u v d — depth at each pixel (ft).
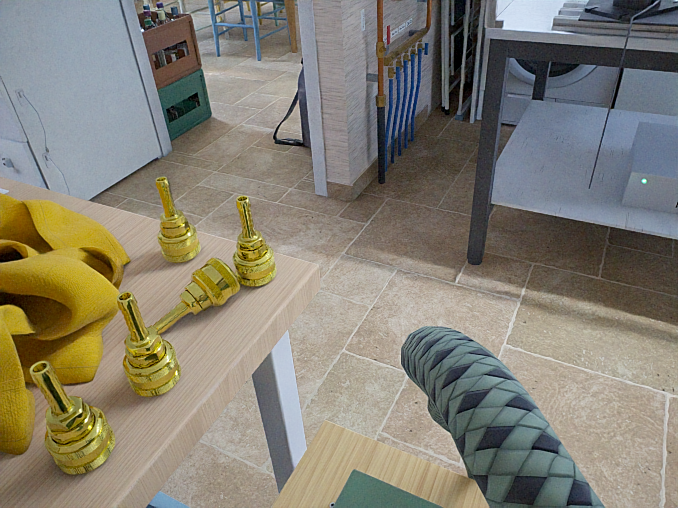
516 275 5.865
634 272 5.800
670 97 7.511
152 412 1.128
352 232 6.689
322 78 6.419
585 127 6.941
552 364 4.855
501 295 5.628
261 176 7.978
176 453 1.101
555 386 4.659
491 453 0.249
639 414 4.392
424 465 1.497
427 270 6.015
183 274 1.497
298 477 1.489
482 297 5.613
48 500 0.983
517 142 6.705
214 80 11.520
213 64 12.408
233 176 8.027
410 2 7.510
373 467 1.500
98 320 1.271
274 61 12.355
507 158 6.385
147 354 1.108
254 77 11.531
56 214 1.607
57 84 6.683
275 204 7.321
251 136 9.129
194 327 1.325
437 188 7.428
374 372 4.891
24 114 6.399
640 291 5.557
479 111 8.946
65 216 1.628
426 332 0.360
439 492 1.433
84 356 1.218
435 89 9.438
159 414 1.123
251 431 4.463
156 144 8.383
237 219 7.072
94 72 7.108
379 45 6.473
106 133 7.503
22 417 1.047
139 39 7.742
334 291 5.815
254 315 1.348
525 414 0.258
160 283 1.470
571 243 6.270
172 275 1.496
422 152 8.316
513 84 8.451
